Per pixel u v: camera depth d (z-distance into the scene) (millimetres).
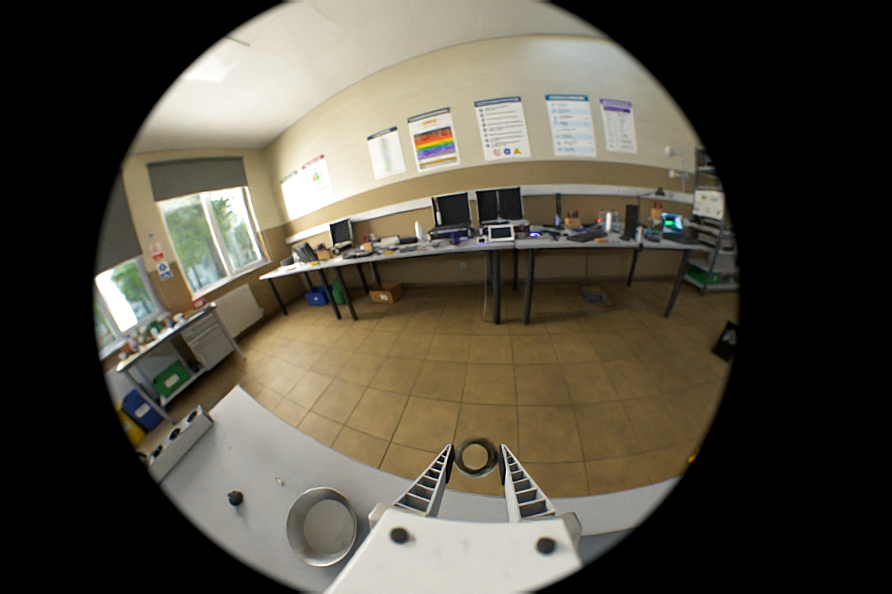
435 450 776
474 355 1341
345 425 970
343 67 1194
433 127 1650
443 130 1640
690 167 700
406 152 1874
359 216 2385
